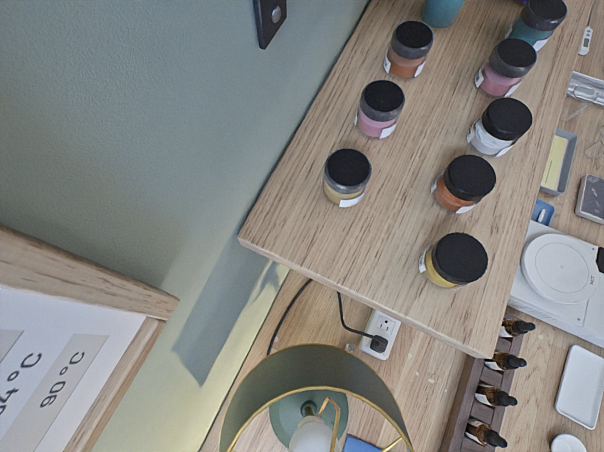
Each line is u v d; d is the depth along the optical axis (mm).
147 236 169
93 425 169
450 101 331
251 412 282
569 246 662
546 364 677
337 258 279
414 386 665
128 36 110
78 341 140
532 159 309
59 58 93
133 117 127
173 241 197
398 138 317
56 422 150
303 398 635
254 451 629
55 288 105
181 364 311
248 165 255
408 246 282
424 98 332
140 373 233
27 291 96
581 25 362
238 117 207
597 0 1006
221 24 153
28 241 90
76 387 153
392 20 366
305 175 304
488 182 260
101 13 99
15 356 112
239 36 170
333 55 345
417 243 283
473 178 261
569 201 794
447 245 243
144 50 119
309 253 280
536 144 314
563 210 786
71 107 102
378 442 633
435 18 352
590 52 941
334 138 317
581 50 929
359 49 353
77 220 123
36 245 92
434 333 264
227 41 163
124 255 158
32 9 82
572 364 674
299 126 324
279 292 726
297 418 624
